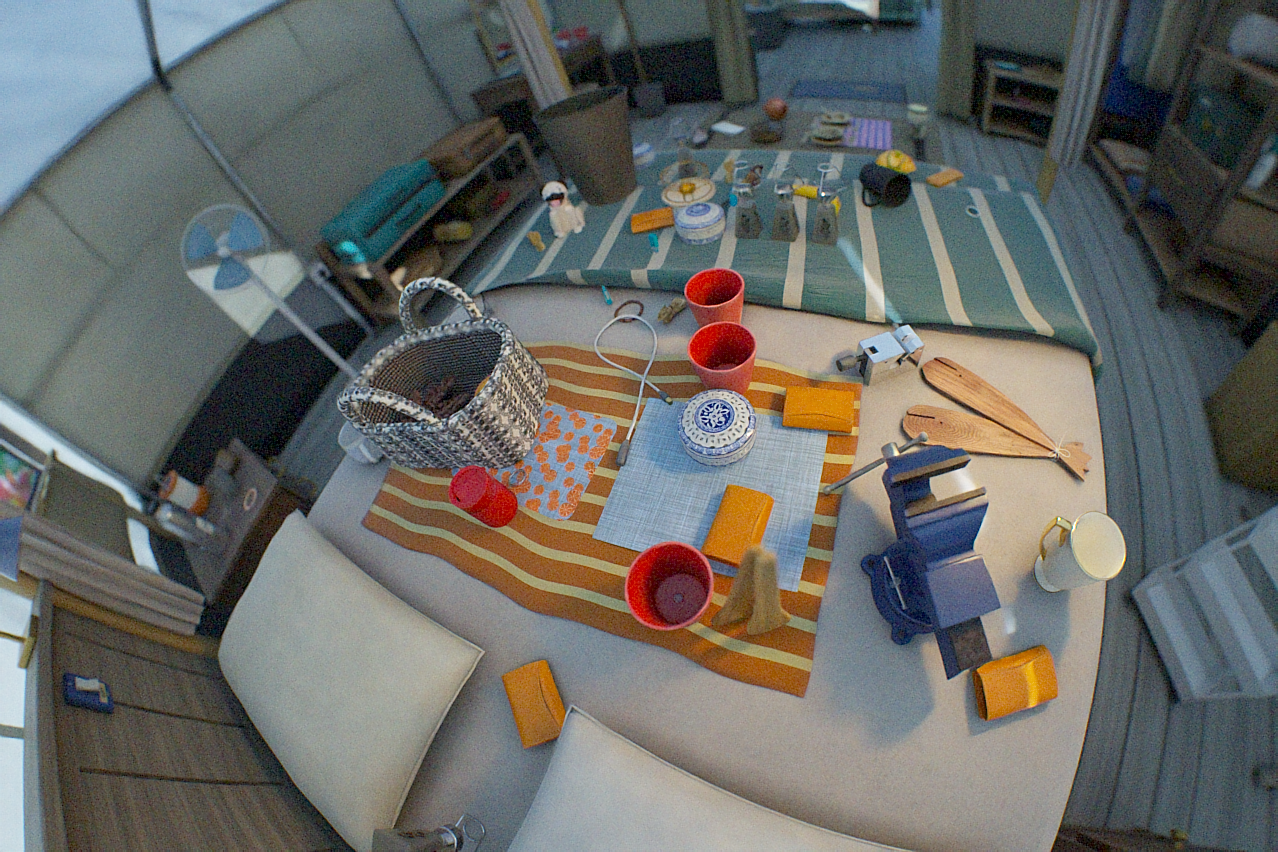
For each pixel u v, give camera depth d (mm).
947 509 389
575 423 786
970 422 575
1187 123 674
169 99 973
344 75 1643
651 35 2609
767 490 621
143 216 1074
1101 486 455
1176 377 894
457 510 754
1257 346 541
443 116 2274
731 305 730
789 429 664
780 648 500
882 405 644
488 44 2215
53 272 784
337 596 581
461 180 2038
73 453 977
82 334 957
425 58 2006
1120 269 1189
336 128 1738
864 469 545
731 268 897
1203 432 767
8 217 559
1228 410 670
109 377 1104
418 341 841
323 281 1893
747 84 2499
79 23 415
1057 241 712
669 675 520
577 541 661
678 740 470
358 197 1817
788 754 426
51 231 732
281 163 1570
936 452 431
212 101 1144
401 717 468
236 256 1329
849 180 992
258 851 307
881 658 456
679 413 677
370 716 462
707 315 750
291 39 1311
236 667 543
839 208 920
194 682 551
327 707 465
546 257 1127
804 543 564
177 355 1380
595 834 338
